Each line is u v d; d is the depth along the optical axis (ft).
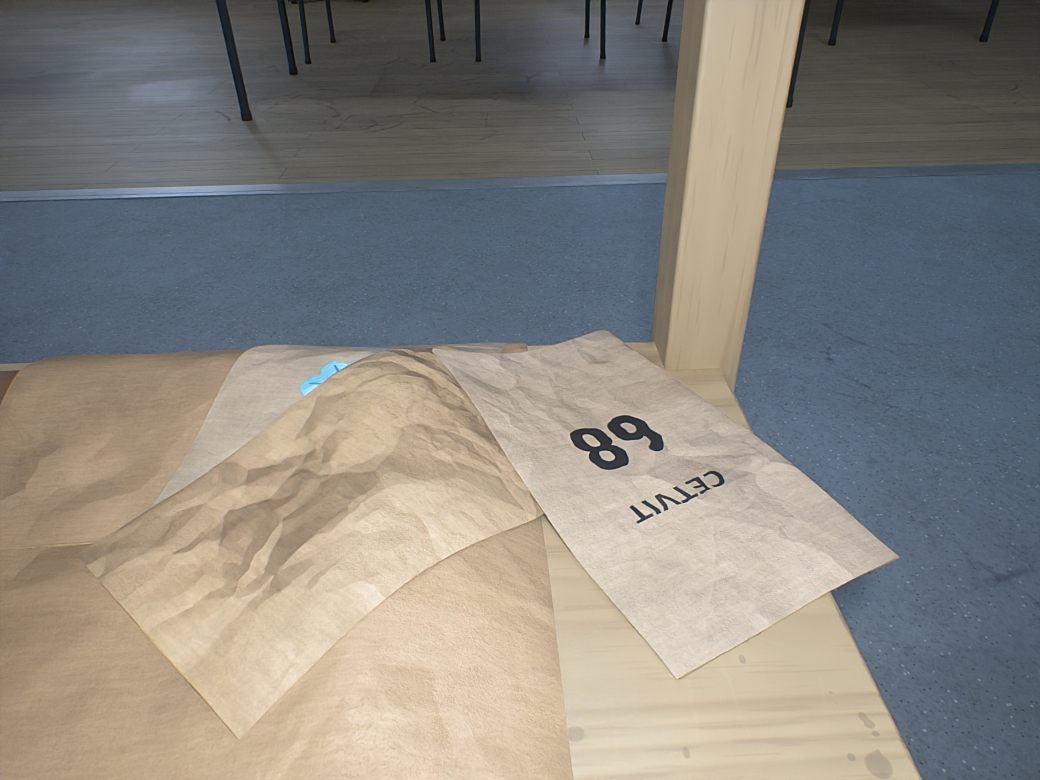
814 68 8.042
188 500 1.024
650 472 1.166
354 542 0.890
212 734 0.733
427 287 3.768
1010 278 3.766
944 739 1.753
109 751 0.740
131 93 7.479
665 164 5.365
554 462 1.160
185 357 1.254
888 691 1.859
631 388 1.362
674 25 10.595
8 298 3.728
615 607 0.955
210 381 1.200
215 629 0.843
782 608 0.946
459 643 0.817
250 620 0.841
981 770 1.691
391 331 3.400
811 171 5.171
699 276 1.308
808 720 0.823
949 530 2.315
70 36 10.494
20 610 0.892
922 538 2.289
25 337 3.399
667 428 1.261
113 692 0.798
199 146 5.899
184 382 1.199
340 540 0.899
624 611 0.940
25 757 0.740
